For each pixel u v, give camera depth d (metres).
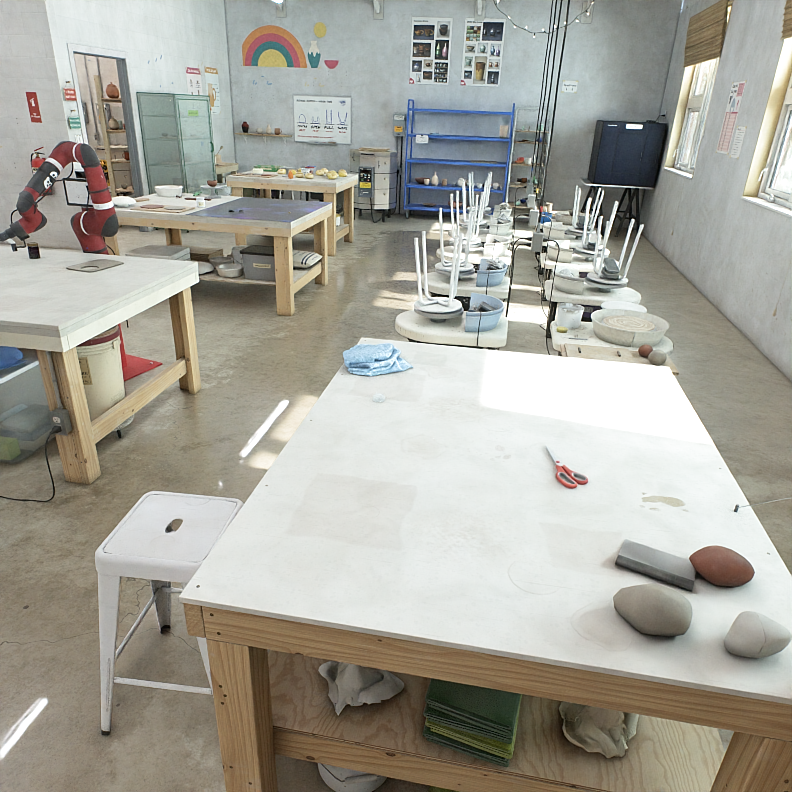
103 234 3.604
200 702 1.870
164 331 4.850
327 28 9.736
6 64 6.548
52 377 2.653
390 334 4.984
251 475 3.021
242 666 1.222
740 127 5.946
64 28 6.517
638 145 8.851
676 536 1.392
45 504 2.745
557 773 1.345
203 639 1.605
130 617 2.166
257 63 10.131
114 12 7.271
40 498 2.784
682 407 2.020
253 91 10.323
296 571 1.241
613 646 1.096
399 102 9.996
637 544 1.357
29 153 6.916
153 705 1.855
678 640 1.114
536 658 1.071
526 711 1.482
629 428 1.869
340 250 7.826
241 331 4.917
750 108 5.746
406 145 9.744
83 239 3.700
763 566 1.309
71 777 1.650
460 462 1.651
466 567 1.271
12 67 6.550
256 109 10.435
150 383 3.405
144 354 4.398
